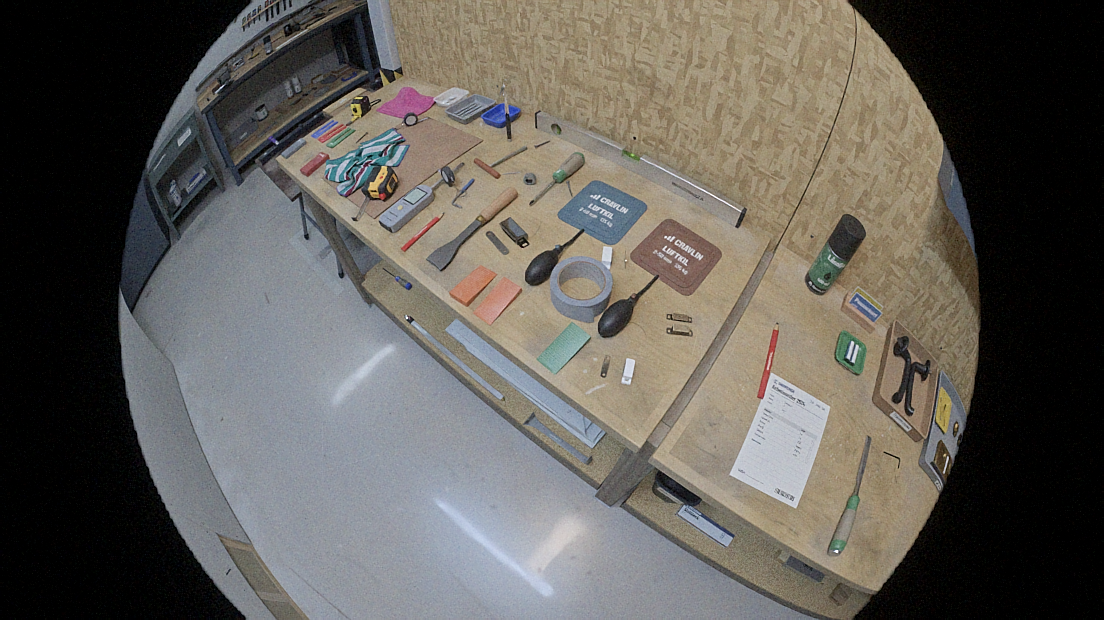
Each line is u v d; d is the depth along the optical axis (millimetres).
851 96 488
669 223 874
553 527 1332
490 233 866
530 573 1241
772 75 587
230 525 1122
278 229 2160
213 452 1404
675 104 791
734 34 574
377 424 1537
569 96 967
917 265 580
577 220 878
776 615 1048
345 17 2330
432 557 1264
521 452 1484
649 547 1278
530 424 1374
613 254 832
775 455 602
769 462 597
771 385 671
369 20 2530
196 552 605
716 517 1180
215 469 1358
